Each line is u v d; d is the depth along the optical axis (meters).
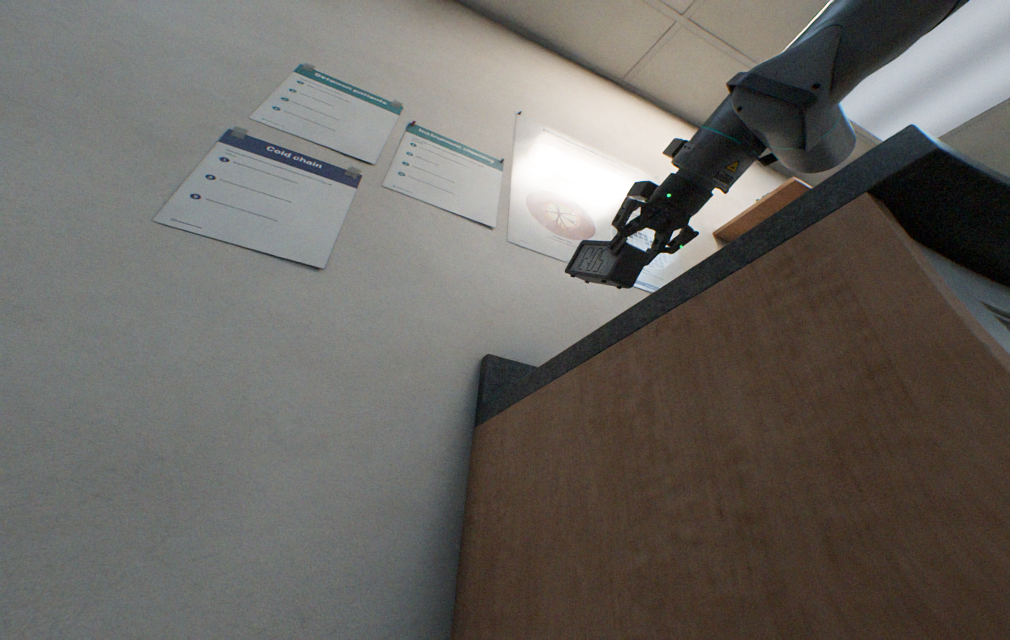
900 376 0.273
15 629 0.426
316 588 0.504
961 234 0.372
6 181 0.618
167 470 0.505
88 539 0.455
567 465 0.492
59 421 0.492
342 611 0.502
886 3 0.545
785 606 0.272
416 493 0.615
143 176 0.702
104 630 0.435
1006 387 0.235
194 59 0.901
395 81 1.185
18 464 0.466
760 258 0.397
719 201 1.695
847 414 0.289
